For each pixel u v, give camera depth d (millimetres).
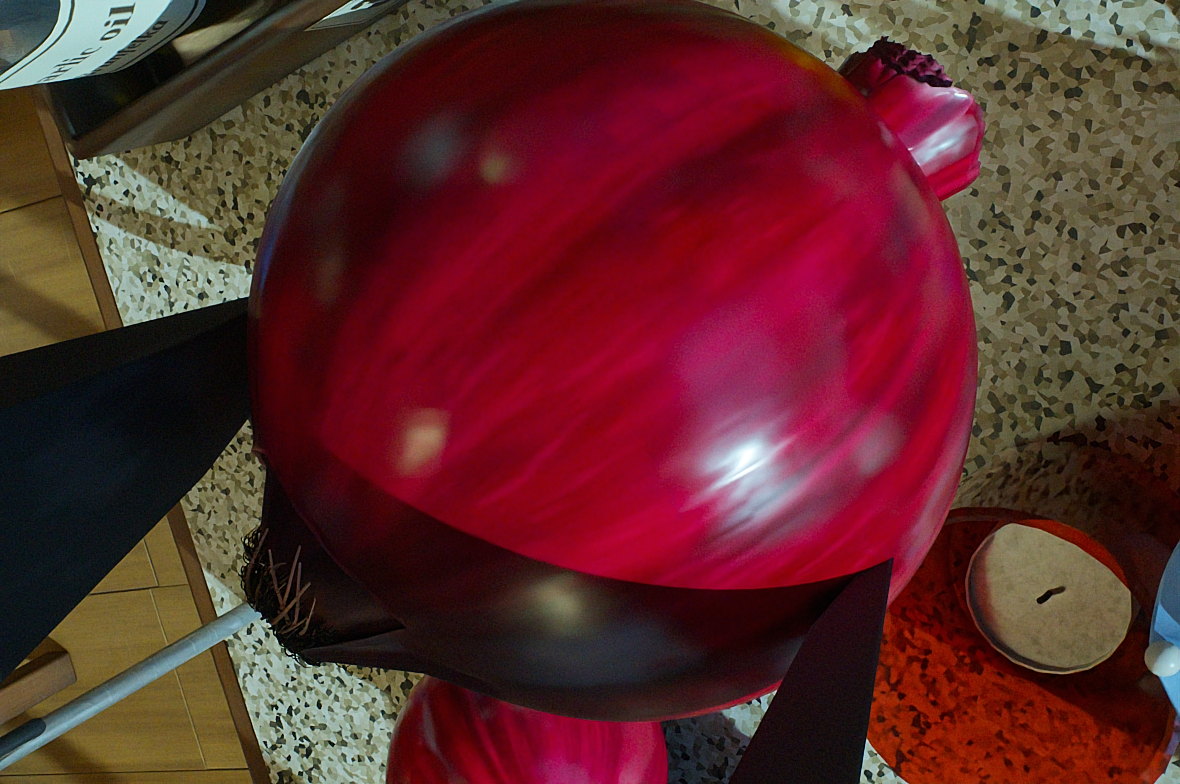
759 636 153
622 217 142
